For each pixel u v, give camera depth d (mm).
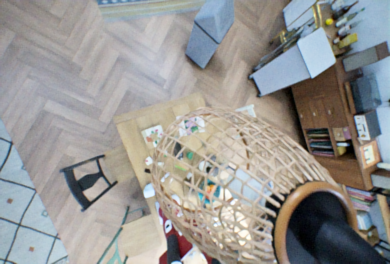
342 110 1922
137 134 1282
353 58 1757
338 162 2161
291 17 2503
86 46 1819
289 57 1738
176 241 916
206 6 1485
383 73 1820
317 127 2275
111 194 1908
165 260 879
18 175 1664
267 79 2153
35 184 1707
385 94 1864
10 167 1646
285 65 1826
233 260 165
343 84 1874
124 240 1540
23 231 1683
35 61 1695
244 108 1480
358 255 102
